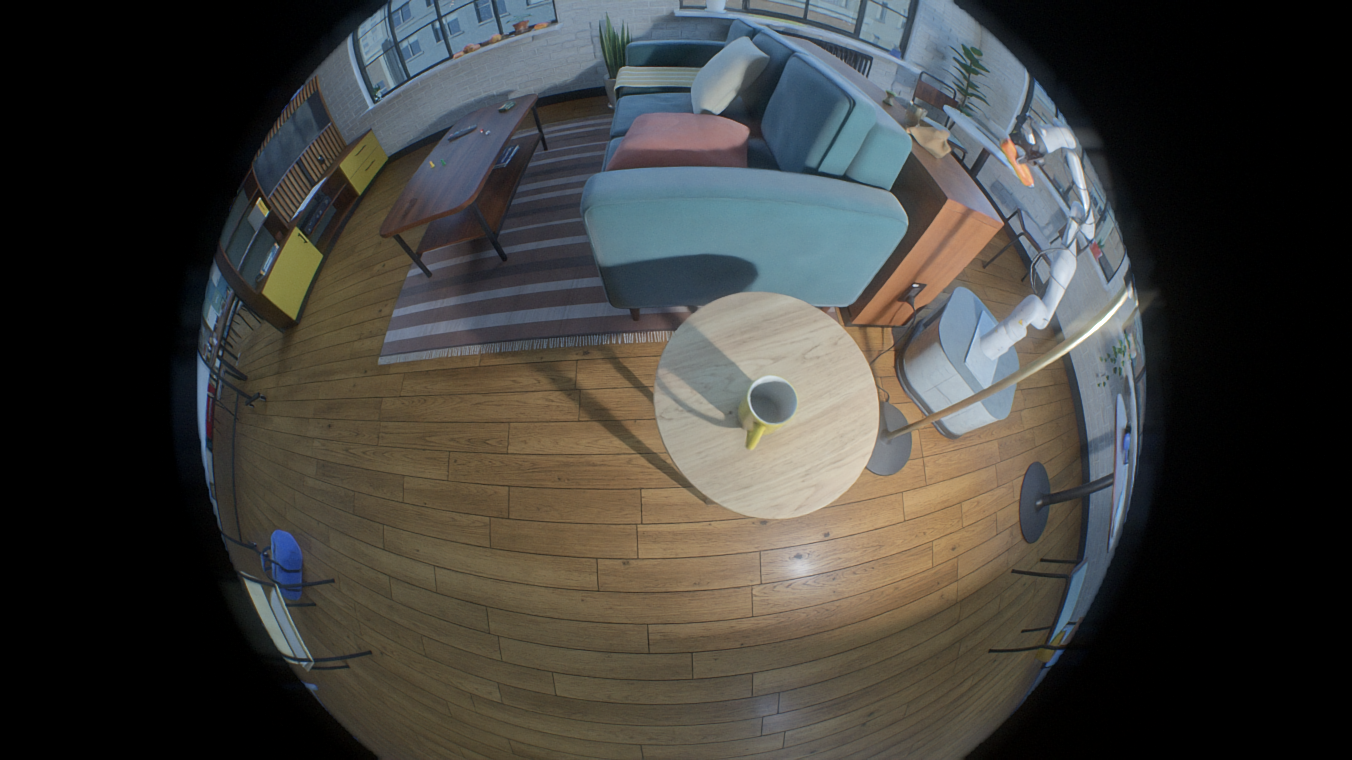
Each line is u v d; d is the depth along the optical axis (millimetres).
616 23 1357
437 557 907
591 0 1110
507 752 585
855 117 521
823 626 829
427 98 1528
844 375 600
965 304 910
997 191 1499
